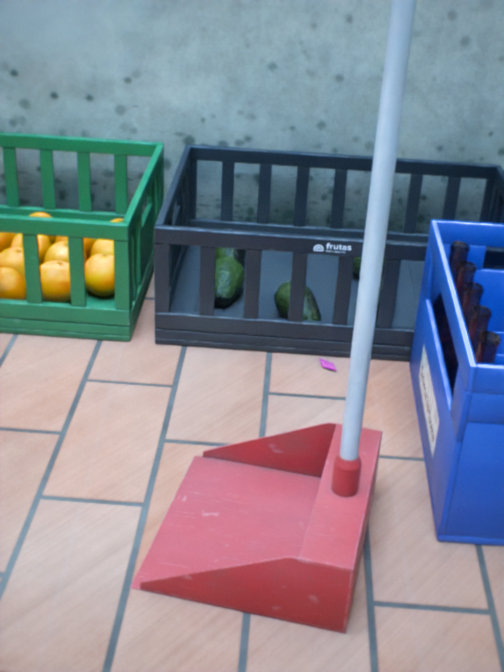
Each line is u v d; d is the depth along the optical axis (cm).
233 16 171.7
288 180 186.6
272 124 181.2
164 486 124.4
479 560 115.3
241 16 171.6
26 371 146.8
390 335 152.4
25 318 154.8
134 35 174.4
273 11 170.8
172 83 178.4
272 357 154.1
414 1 82.7
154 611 105.5
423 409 135.4
